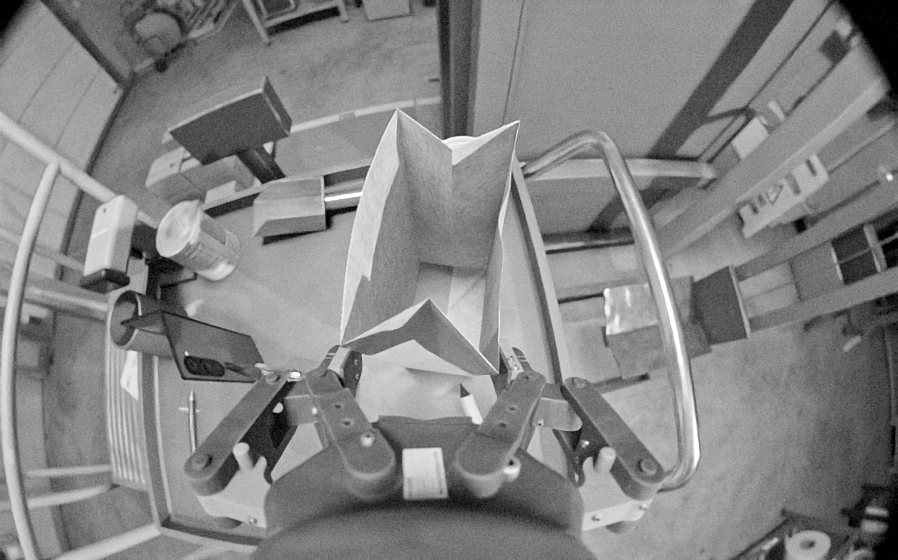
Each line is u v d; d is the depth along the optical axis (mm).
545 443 335
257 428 90
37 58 788
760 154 552
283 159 1435
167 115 1772
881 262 210
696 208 896
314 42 1804
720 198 766
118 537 253
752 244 1273
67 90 1252
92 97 1578
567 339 1224
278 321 385
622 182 289
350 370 140
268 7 1590
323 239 408
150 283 391
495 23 382
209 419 358
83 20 1110
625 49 418
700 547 934
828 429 953
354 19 1857
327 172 399
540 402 116
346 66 1687
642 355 736
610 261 1291
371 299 181
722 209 769
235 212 429
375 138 1425
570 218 1139
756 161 575
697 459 218
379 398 357
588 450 93
